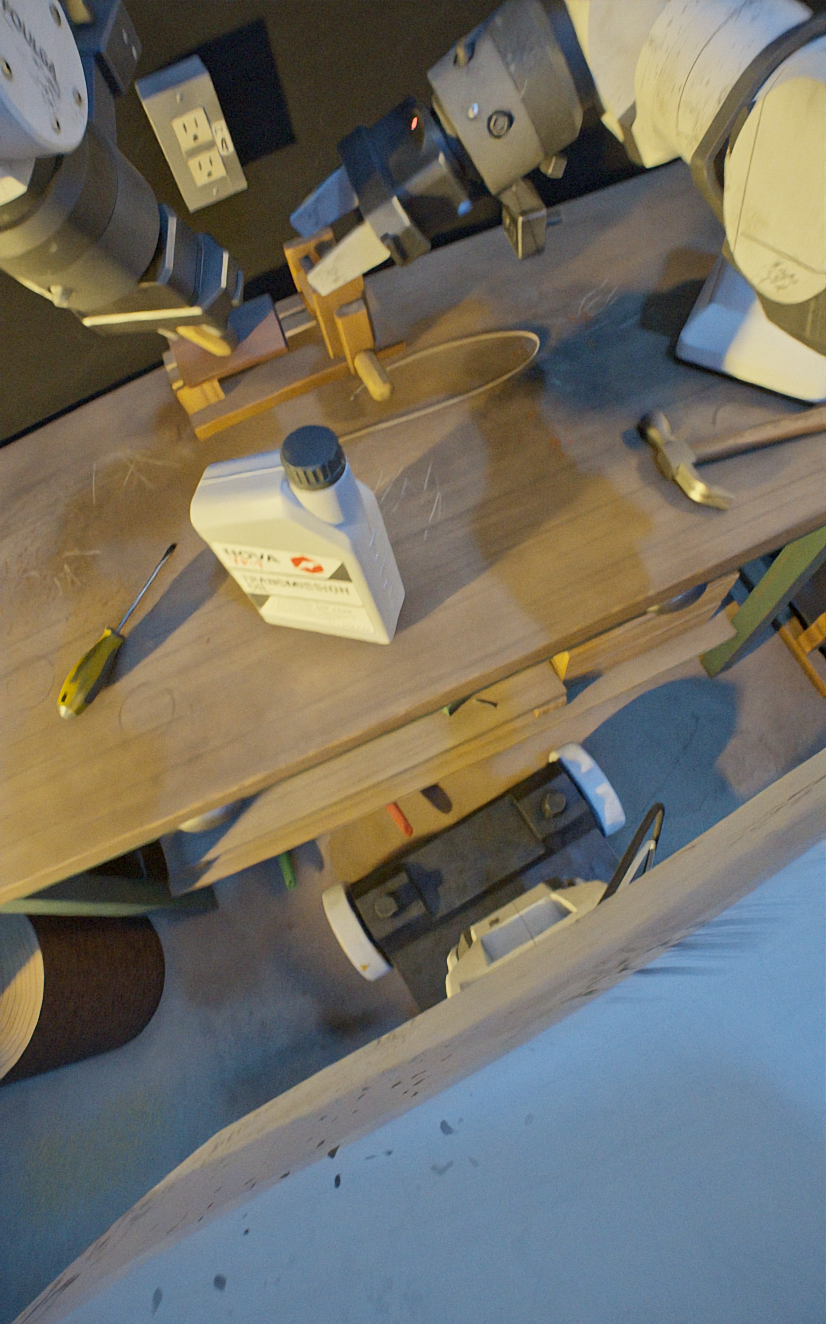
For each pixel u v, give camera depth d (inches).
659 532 25.45
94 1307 2.31
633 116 14.32
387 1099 2.83
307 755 24.31
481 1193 2.04
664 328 29.41
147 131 24.31
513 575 25.69
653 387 28.17
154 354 33.54
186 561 28.31
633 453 27.00
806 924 2.29
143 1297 2.24
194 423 30.33
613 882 16.54
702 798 52.64
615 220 32.83
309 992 51.61
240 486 18.29
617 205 33.30
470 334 30.91
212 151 24.40
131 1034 50.48
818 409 25.55
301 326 29.29
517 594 25.36
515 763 56.22
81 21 12.12
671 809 52.74
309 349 31.02
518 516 26.65
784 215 8.65
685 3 11.50
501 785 55.70
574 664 43.65
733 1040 2.08
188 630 26.99
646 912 3.84
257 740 24.73
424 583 26.14
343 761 46.61
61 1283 2.88
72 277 12.28
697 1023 2.19
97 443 32.03
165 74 22.65
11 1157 49.64
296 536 18.66
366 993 50.98
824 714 53.43
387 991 50.82
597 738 55.91
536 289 31.53
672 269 30.86
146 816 24.25
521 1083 2.32
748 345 25.64
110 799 24.72
